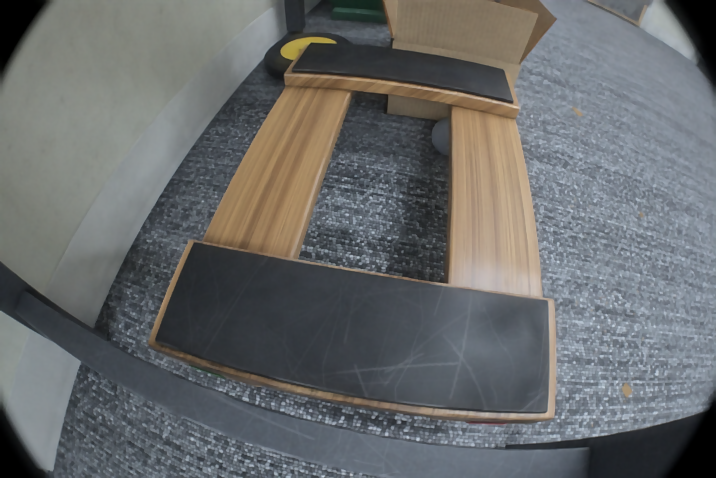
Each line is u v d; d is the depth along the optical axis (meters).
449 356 0.220
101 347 0.190
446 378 0.211
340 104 0.404
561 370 0.349
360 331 0.230
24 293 0.205
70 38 0.233
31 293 0.218
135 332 0.369
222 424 0.171
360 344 0.225
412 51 0.441
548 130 0.591
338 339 0.226
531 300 0.241
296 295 0.243
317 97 0.413
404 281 0.250
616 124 0.637
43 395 0.264
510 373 0.211
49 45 0.208
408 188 0.496
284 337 0.226
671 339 0.354
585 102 0.673
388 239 0.449
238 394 0.339
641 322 0.375
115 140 0.371
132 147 0.408
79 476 0.250
